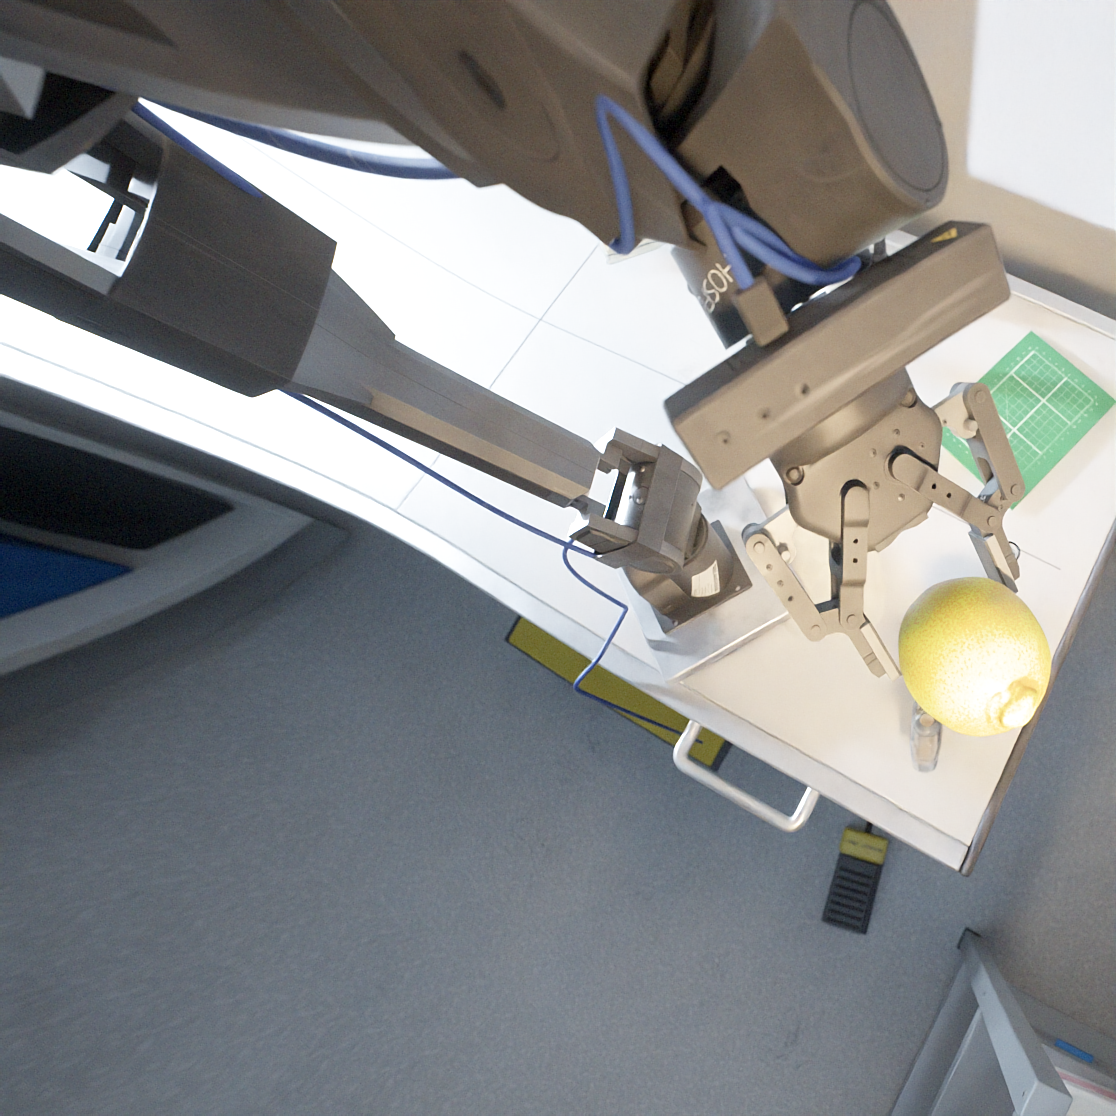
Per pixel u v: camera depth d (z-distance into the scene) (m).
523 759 1.416
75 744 1.438
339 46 0.201
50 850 1.391
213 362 0.337
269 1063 1.284
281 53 0.214
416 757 1.417
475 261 0.777
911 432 0.295
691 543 0.554
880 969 1.306
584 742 1.426
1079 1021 1.163
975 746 0.621
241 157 0.787
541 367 0.737
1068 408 0.711
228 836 1.384
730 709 0.632
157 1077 1.294
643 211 0.200
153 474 1.455
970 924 1.327
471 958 1.308
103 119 0.306
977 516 0.320
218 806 1.400
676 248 0.237
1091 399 0.714
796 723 0.628
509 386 0.731
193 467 1.595
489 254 0.781
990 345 0.736
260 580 1.491
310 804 1.395
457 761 1.414
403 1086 1.259
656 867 1.358
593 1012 1.281
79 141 0.301
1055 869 1.353
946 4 0.744
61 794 1.415
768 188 0.204
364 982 1.304
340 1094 1.265
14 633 1.370
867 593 0.661
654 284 0.766
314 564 1.537
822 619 0.311
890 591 0.662
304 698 1.455
